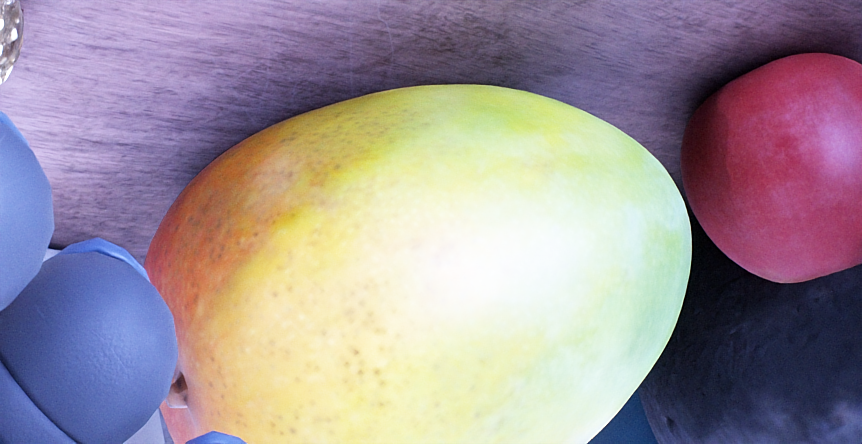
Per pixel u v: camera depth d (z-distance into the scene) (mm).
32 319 126
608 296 307
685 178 402
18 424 125
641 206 319
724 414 445
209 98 352
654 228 320
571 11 342
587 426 325
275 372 302
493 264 297
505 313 296
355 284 296
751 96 381
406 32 337
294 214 306
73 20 301
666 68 387
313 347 298
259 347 303
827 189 367
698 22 362
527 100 335
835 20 376
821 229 371
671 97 409
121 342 126
